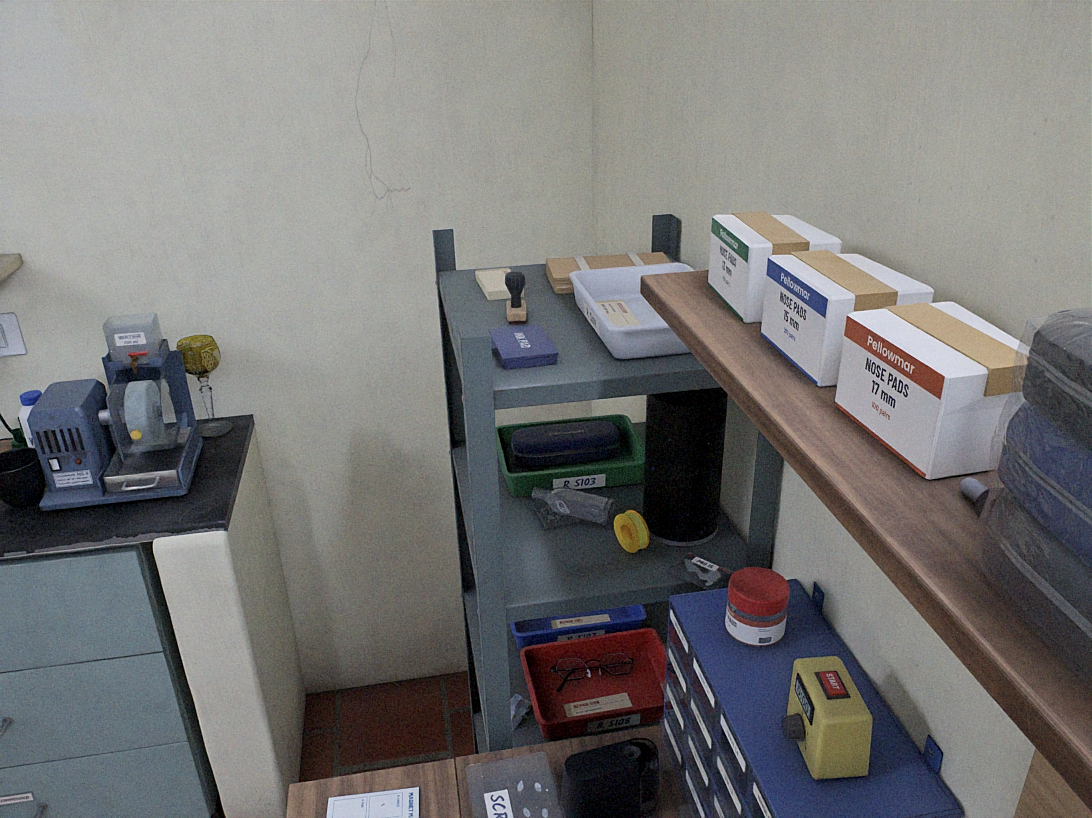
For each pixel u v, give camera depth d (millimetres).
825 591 938
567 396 924
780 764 765
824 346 584
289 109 1656
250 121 1653
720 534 1152
